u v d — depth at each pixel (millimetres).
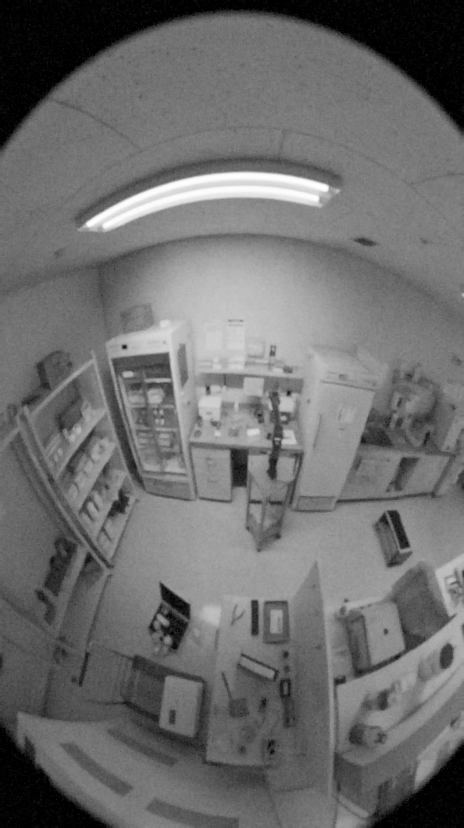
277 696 674
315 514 2441
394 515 1925
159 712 769
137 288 1861
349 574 1827
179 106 154
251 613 1017
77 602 1313
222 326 2066
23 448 986
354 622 853
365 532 2171
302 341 2058
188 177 452
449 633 335
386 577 1693
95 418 1637
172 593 1503
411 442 2084
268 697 675
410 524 2114
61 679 732
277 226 1233
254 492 2412
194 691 894
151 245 1591
